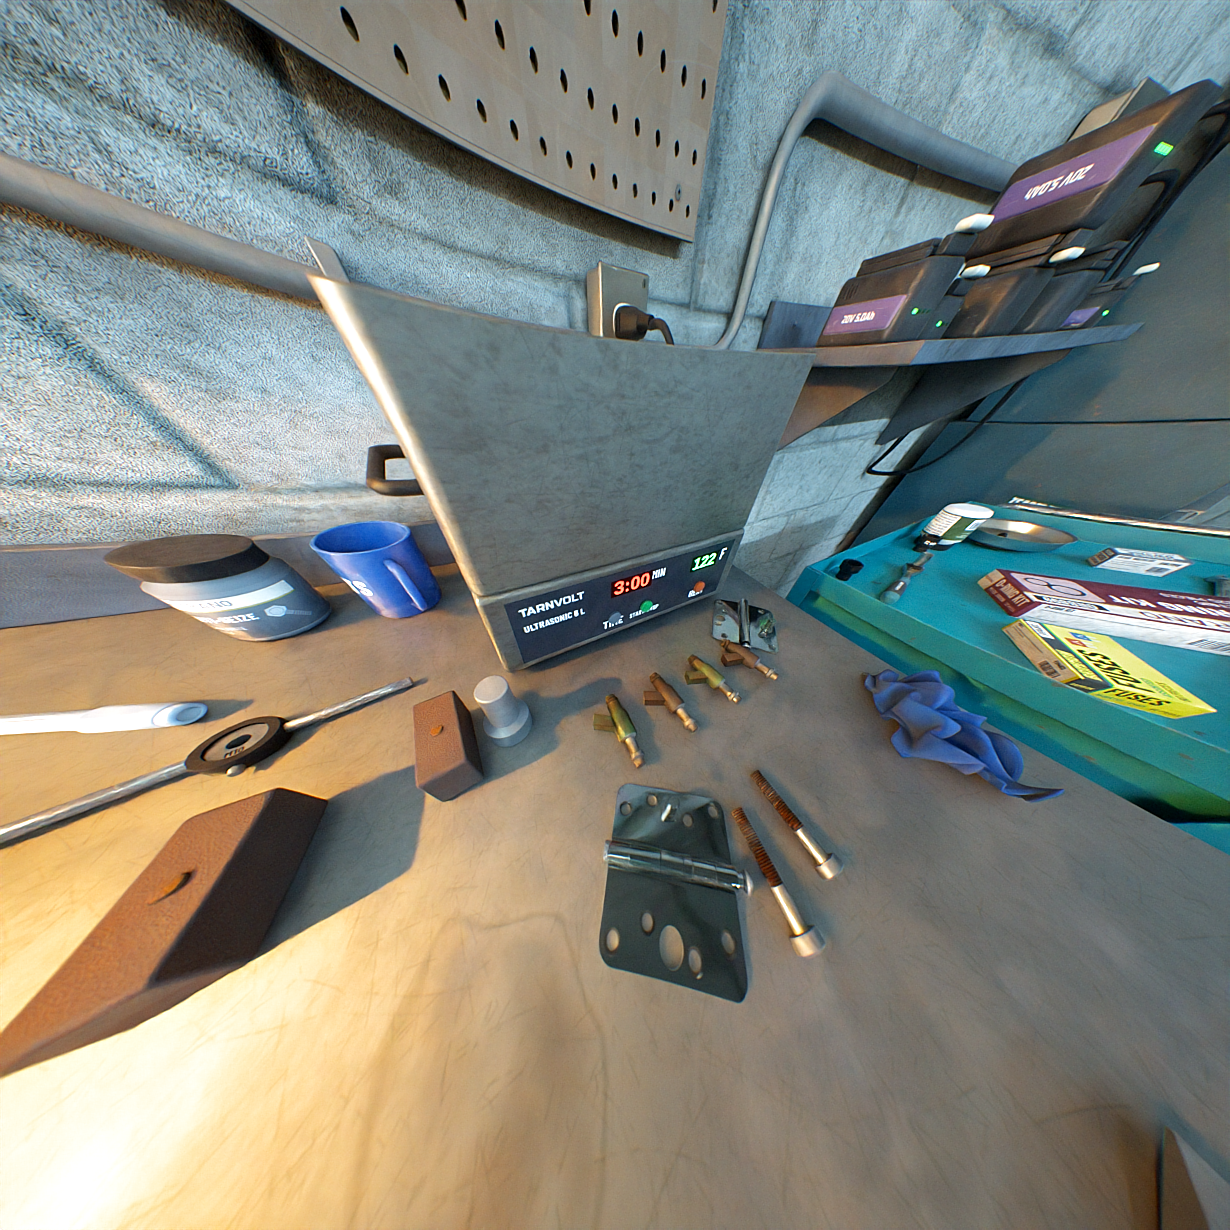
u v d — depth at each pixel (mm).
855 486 1092
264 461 328
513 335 139
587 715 275
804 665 341
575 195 314
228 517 343
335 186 272
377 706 271
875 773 256
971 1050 170
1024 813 248
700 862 193
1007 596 552
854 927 190
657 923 179
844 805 236
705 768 246
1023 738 436
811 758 260
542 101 283
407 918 180
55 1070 161
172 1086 155
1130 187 450
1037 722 422
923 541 693
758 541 975
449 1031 157
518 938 175
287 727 246
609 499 219
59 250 252
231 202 260
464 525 177
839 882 203
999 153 580
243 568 283
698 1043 158
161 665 296
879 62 418
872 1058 163
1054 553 721
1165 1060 182
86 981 145
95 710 248
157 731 254
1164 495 841
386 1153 142
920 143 474
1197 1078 181
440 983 165
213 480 324
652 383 183
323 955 173
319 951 173
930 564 667
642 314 334
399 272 300
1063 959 197
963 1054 169
